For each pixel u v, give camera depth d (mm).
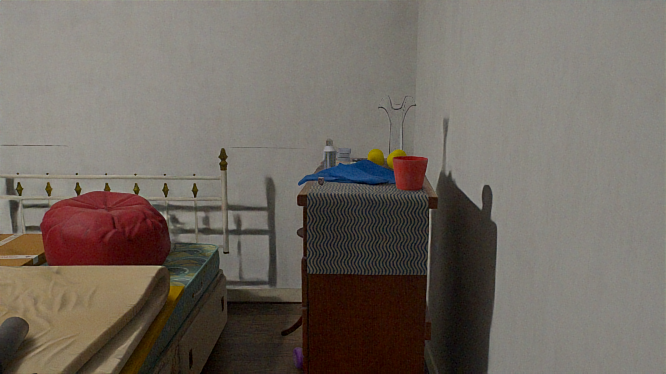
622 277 887
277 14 3237
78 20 3255
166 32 3262
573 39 1077
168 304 2140
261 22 3246
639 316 837
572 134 1078
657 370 791
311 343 1708
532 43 1306
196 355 2486
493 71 1635
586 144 1017
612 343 919
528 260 1324
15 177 3137
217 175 3417
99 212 2411
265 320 3294
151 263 2504
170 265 2688
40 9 3246
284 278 3537
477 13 1832
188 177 3114
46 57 3296
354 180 1786
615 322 909
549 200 1194
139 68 3302
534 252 1284
